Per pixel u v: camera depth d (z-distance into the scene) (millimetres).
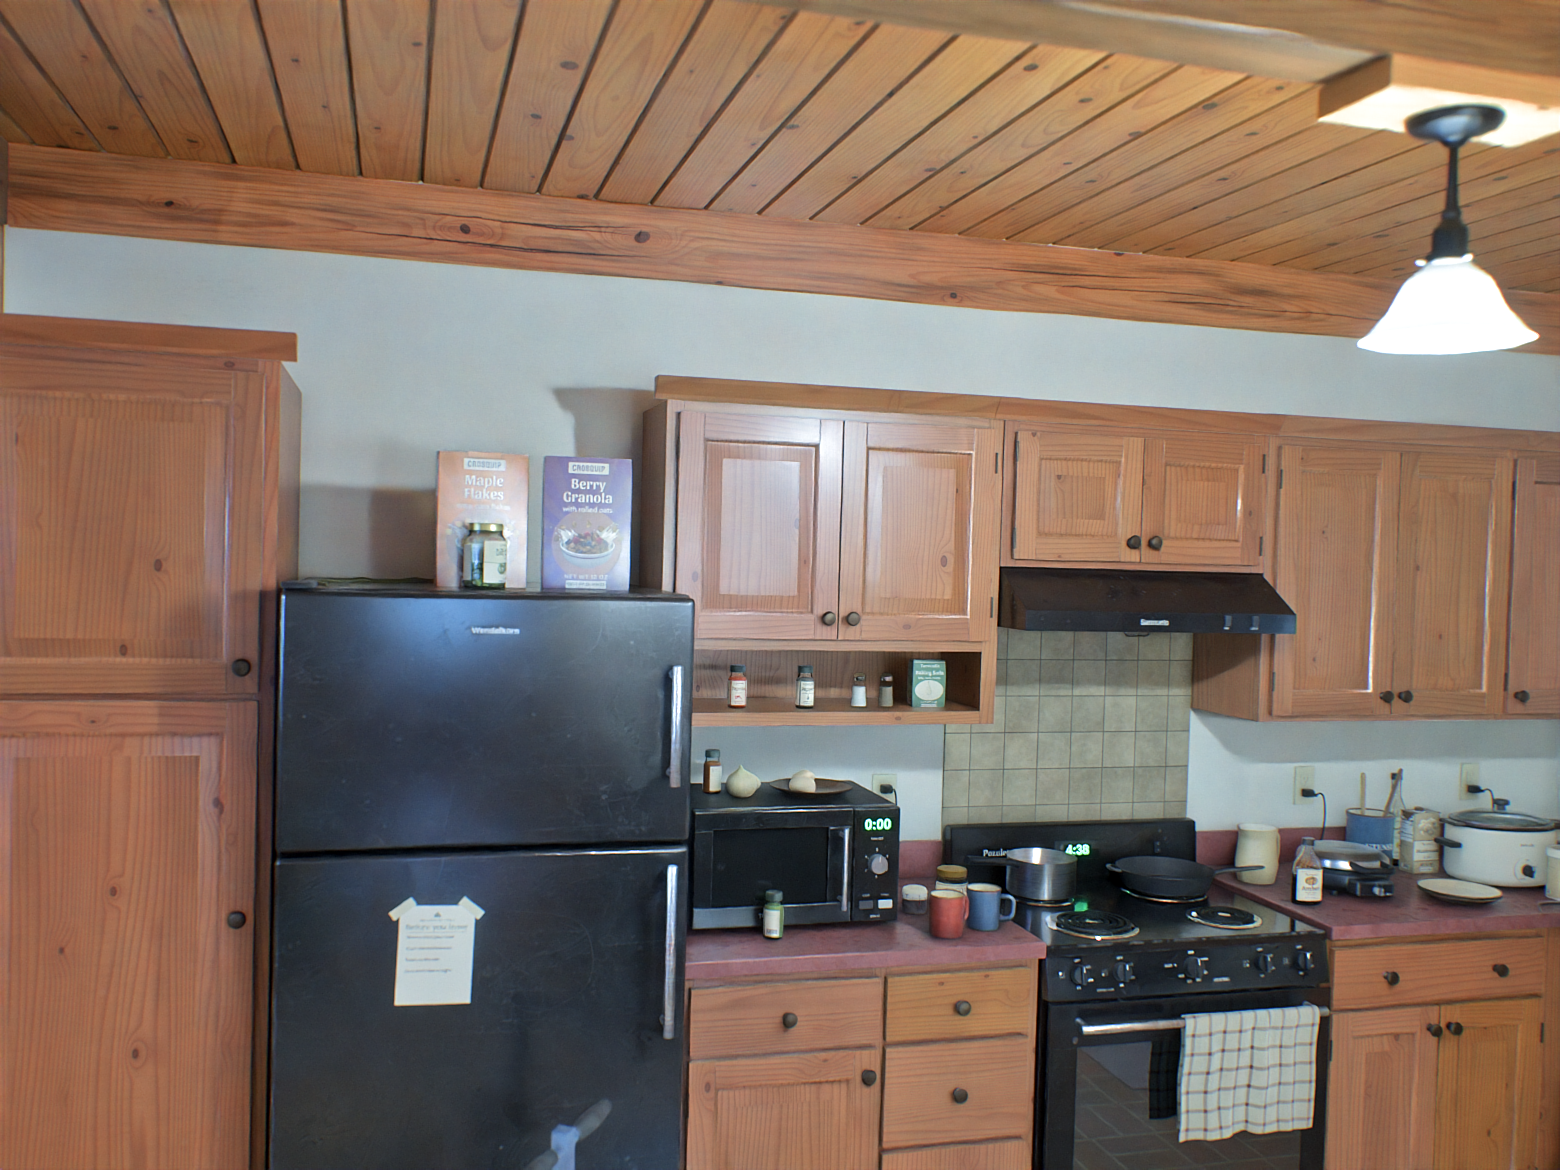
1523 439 3759
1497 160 2840
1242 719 3937
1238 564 3524
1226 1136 3123
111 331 2525
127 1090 2581
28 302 3045
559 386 3372
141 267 3106
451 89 2582
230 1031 2627
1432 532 3688
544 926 2633
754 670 3526
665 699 2683
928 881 3616
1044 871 3448
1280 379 3934
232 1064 2630
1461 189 3065
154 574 2564
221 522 2599
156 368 2553
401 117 2762
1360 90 1827
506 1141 2627
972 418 3329
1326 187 3080
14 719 2507
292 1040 2513
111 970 2567
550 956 2638
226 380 2586
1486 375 4130
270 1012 2708
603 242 3380
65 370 2511
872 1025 2989
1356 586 3627
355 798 2529
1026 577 3346
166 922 2590
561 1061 2651
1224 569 3535
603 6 2163
